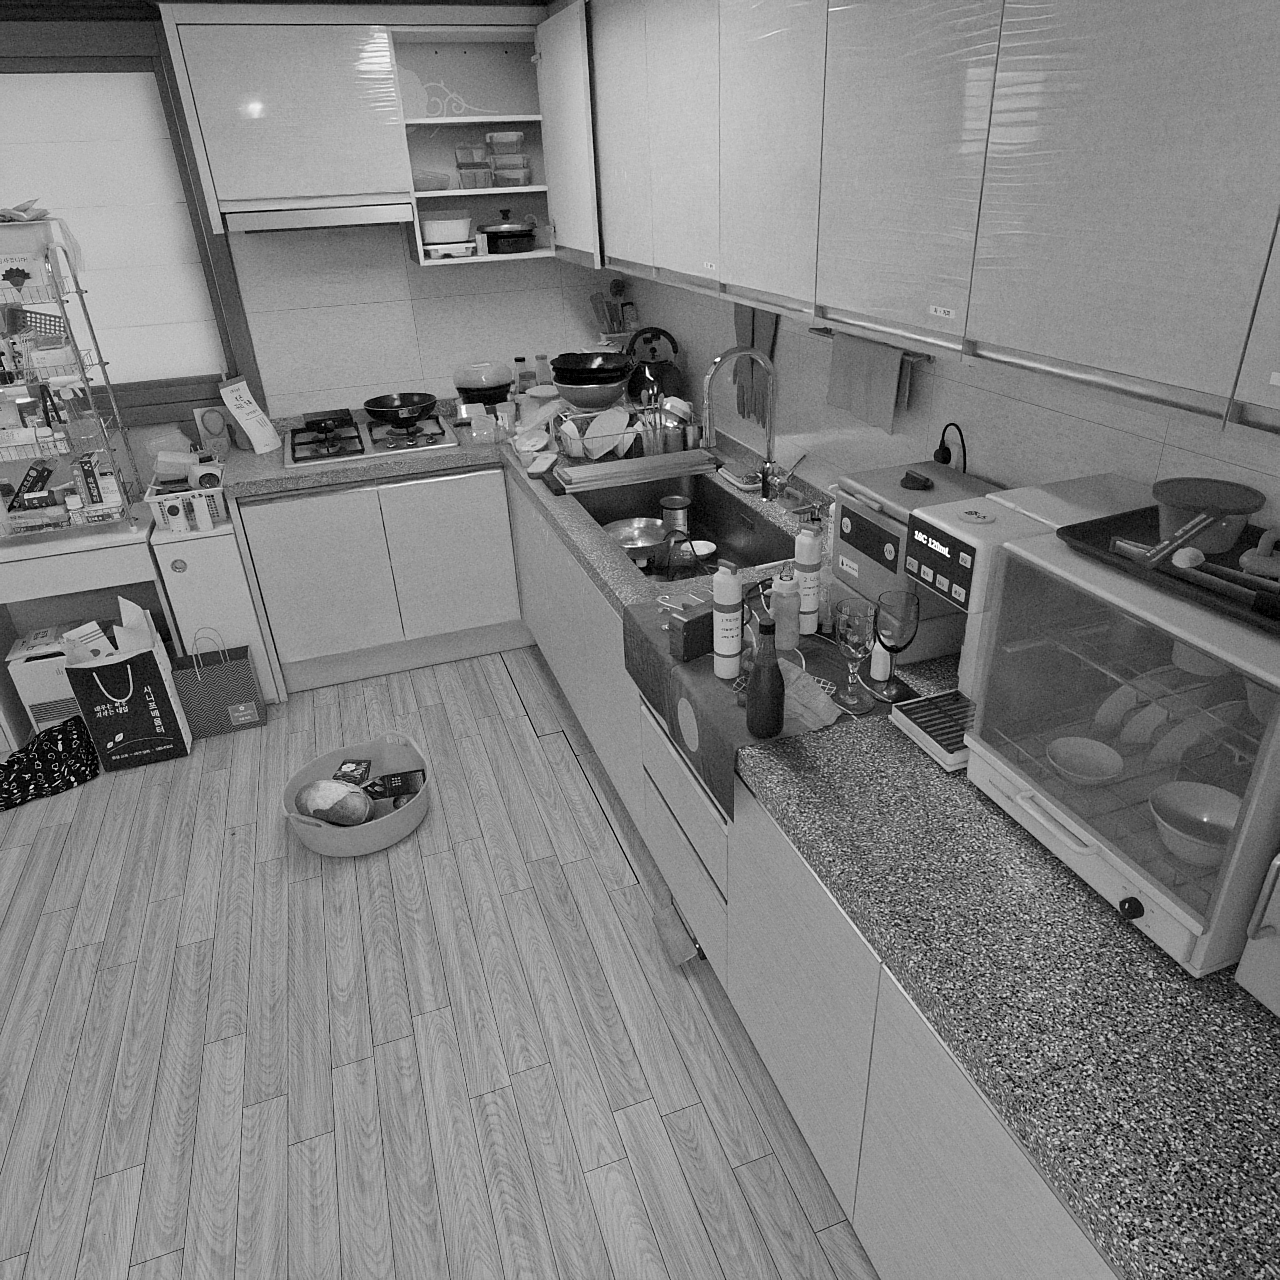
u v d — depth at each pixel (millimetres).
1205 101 924
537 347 3678
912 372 1977
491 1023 2047
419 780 2741
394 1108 1870
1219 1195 833
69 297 3098
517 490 3127
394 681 3454
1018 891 1185
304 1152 1793
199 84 2706
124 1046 2032
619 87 2463
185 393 3310
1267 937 976
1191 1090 927
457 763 2956
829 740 1509
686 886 2037
